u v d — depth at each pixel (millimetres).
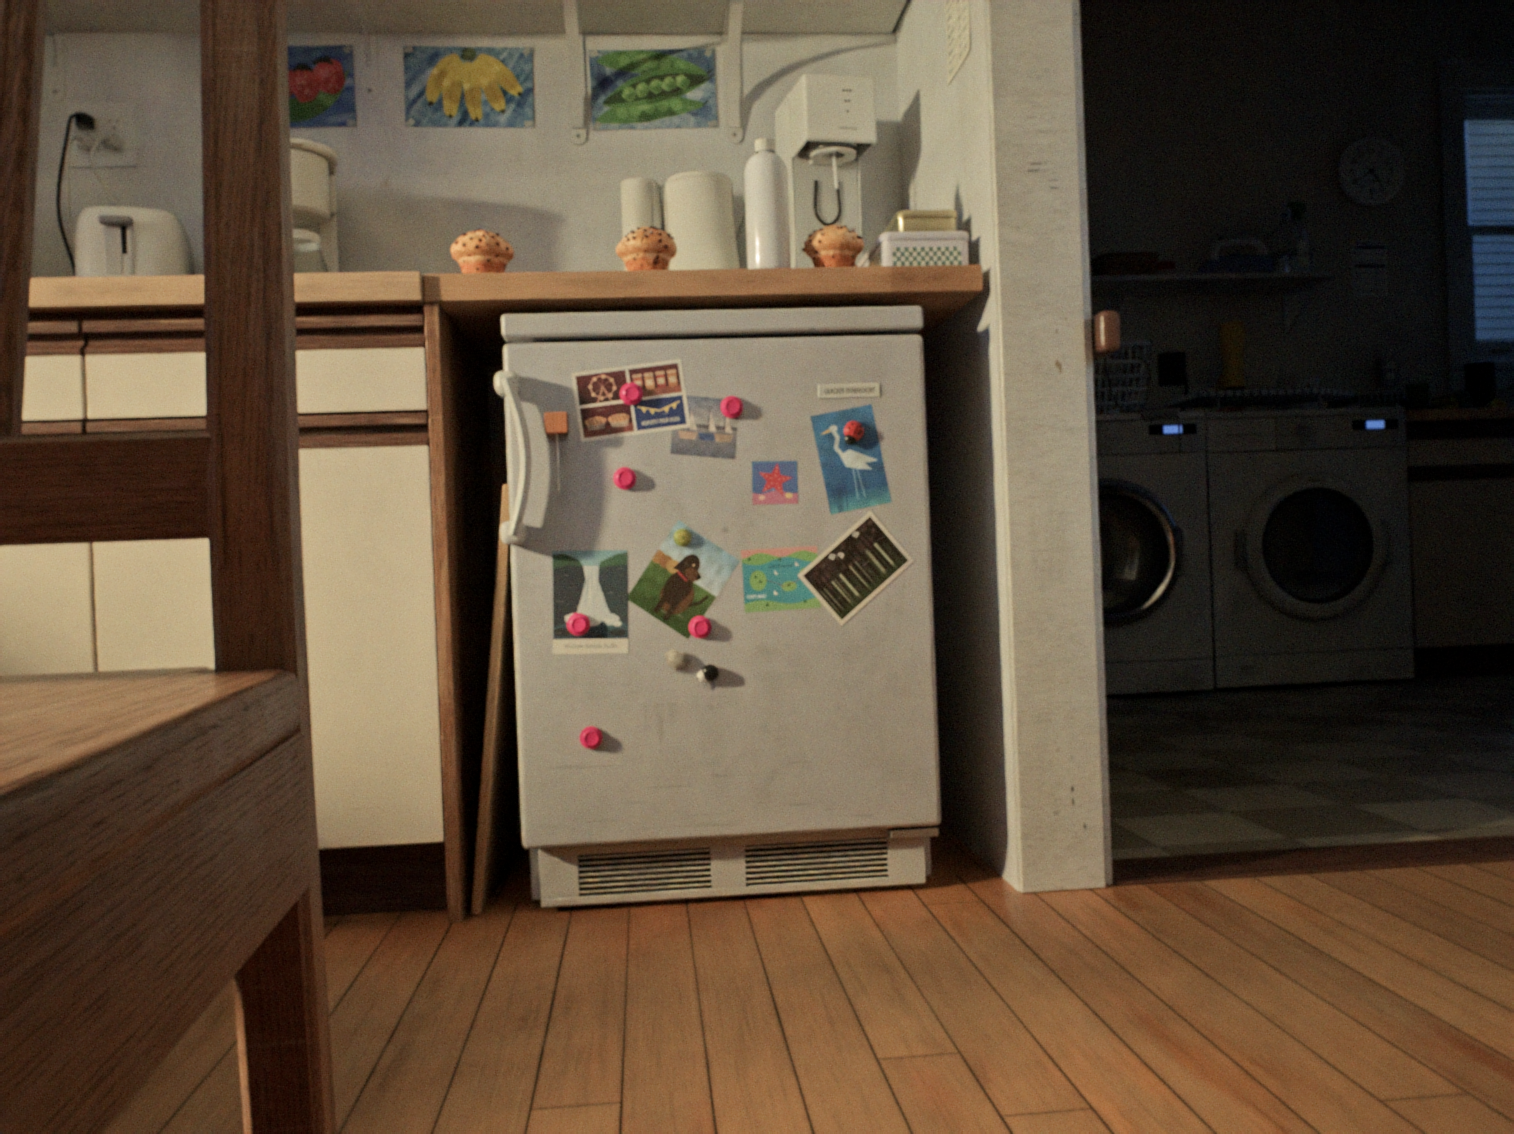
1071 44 1850
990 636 1955
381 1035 1375
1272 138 4872
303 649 533
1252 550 4144
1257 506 4159
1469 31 4947
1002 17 1841
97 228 2046
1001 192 1840
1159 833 2192
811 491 1832
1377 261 4909
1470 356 4927
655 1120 1140
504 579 1841
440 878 1881
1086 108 4804
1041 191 1846
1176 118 4837
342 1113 1180
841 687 1836
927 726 1847
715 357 1819
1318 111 4889
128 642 1767
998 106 1840
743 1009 1412
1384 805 2349
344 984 1551
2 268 537
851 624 1837
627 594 1807
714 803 1818
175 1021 339
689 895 1849
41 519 516
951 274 1868
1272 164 4872
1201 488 4133
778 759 1827
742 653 1822
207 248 539
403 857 1876
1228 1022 1319
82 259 2046
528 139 2398
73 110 2316
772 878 1909
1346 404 4715
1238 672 4188
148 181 2333
